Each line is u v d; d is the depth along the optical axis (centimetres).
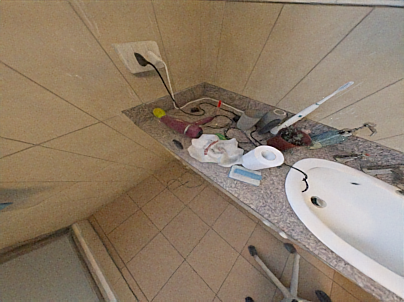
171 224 85.0
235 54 38.4
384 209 34.3
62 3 17.9
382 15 19.4
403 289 19.9
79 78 25.6
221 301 63.6
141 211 89.4
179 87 48.6
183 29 32.6
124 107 38.3
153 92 41.6
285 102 41.2
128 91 35.2
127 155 60.0
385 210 34.2
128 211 89.0
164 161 106.2
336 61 26.5
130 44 25.6
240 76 43.6
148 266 70.7
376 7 19.2
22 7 16.2
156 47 29.5
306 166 35.3
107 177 62.6
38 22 17.8
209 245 78.4
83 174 48.6
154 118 48.3
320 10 22.5
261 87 42.1
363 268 21.4
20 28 17.2
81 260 63.0
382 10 19.1
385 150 33.4
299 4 23.4
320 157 39.0
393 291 19.9
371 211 36.6
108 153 49.3
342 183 39.1
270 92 41.6
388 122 29.3
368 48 22.7
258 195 29.9
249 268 72.2
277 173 34.3
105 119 37.0
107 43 24.5
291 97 38.6
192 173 112.0
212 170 34.0
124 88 33.8
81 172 47.0
